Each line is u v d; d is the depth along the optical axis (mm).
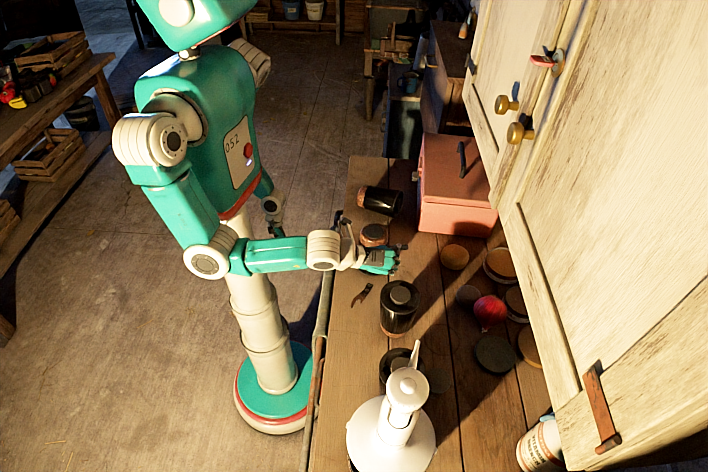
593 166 367
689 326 228
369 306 912
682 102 248
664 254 265
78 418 1459
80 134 2576
